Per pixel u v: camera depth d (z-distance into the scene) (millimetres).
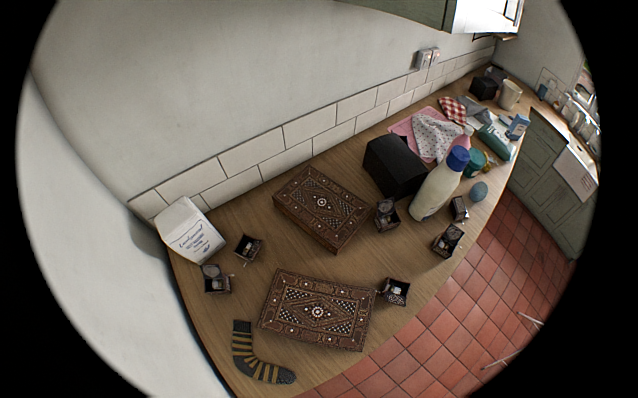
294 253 552
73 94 226
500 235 1264
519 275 957
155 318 286
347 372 787
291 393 272
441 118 929
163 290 400
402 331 941
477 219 562
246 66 446
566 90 892
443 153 763
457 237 488
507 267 1050
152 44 295
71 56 187
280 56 479
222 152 548
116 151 357
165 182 483
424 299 425
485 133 785
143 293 309
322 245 565
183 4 284
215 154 543
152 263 432
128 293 259
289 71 520
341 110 717
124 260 315
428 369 692
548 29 820
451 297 1033
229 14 350
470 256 1213
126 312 214
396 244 549
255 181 687
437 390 537
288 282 448
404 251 531
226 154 554
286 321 381
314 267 522
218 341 366
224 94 457
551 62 957
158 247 522
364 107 783
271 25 415
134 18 242
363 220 570
